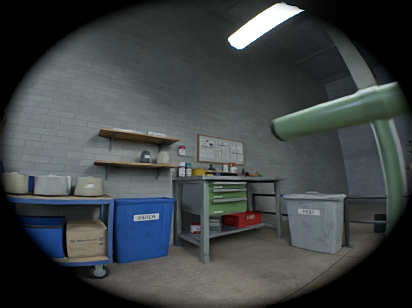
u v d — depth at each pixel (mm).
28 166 1206
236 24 3570
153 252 1362
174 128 2053
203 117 2345
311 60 4701
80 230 973
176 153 1991
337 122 389
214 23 3087
